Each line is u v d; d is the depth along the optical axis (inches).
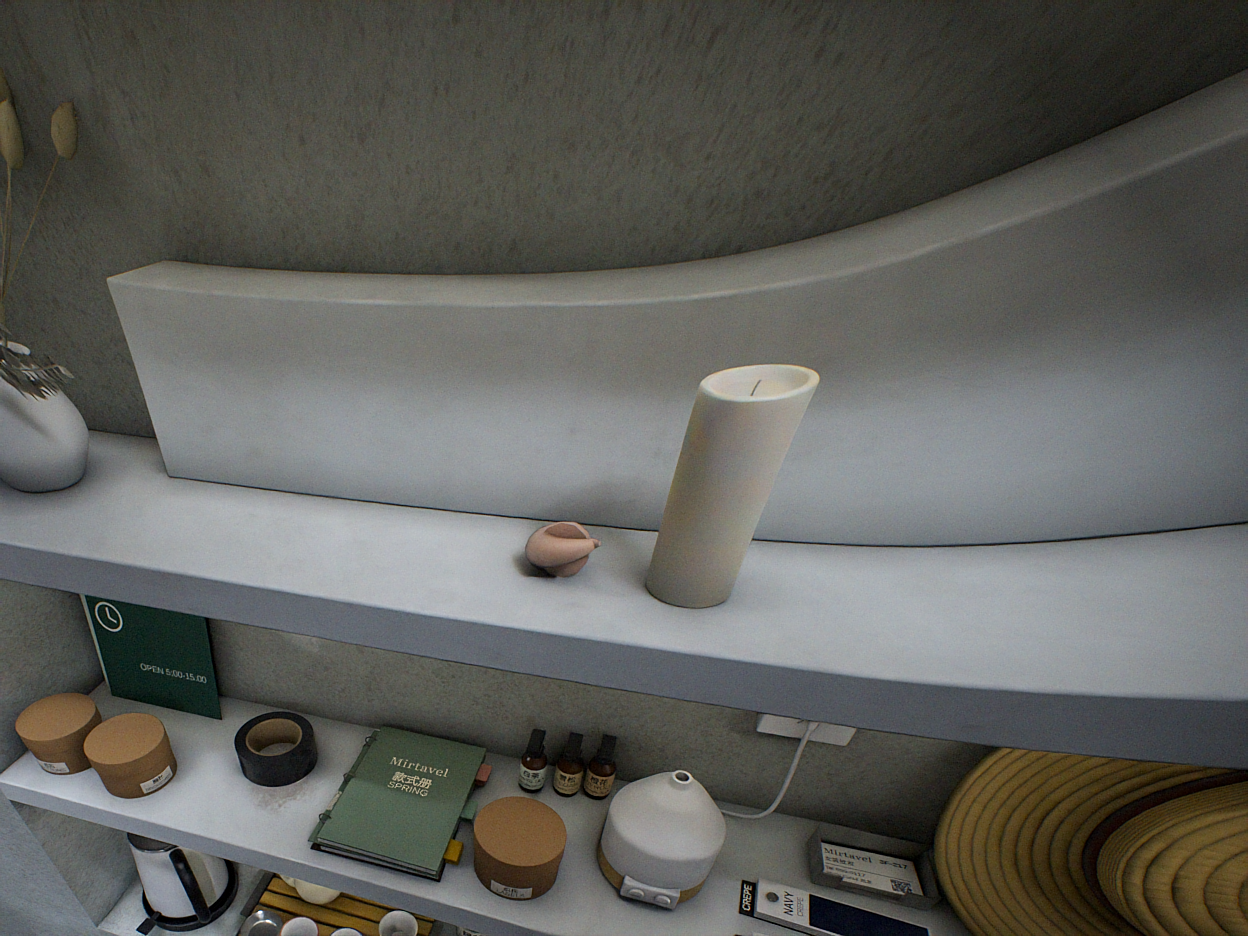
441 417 23.48
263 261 25.92
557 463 23.17
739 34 19.97
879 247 18.96
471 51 21.29
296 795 37.29
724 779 34.54
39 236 28.70
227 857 36.24
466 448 23.88
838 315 18.87
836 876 31.05
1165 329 18.53
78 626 42.87
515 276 22.99
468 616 20.44
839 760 31.62
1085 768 27.20
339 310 22.42
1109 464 19.86
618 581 21.42
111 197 26.77
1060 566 20.12
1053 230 17.85
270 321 23.42
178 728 41.93
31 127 26.73
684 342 19.93
